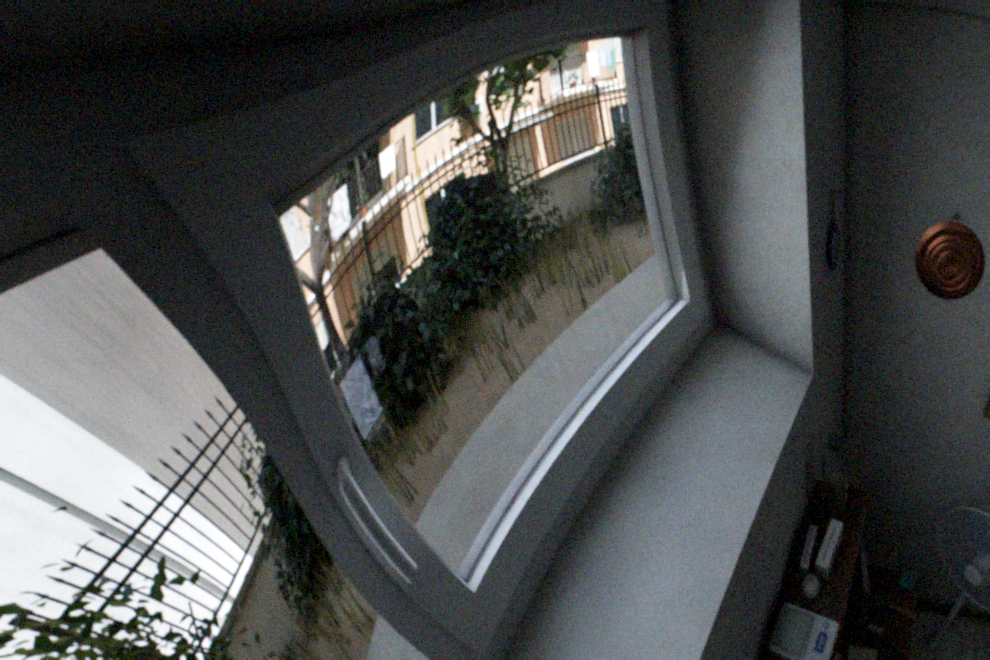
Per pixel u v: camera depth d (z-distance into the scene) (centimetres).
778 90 42.6
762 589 69.0
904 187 75.8
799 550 90.4
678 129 47.7
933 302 94.4
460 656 26.0
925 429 125.7
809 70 42.2
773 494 66.7
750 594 62.3
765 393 72.6
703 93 44.2
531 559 38.5
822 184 61.5
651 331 57.3
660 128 42.1
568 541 44.7
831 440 83.3
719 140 50.2
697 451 60.4
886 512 163.5
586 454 45.6
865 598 110.1
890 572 135.9
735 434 65.0
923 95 59.0
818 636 72.9
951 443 126.1
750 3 31.8
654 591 46.8
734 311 75.0
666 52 35.3
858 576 121.5
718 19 34.1
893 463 141.7
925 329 100.8
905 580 130.5
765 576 69.7
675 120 44.5
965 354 101.7
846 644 120.2
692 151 52.2
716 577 51.4
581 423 43.7
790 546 86.1
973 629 202.9
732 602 54.3
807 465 90.0
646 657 42.2
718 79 42.2
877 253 89.9
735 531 56.1
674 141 46.3
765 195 56.0
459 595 25.8
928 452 132.4
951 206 75.3
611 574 45.4
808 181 53.9
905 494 151.7
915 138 66.8
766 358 77.9
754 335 78.0
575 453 43.4
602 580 44.4
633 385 53.3
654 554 49.3
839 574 86.2
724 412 66.5
